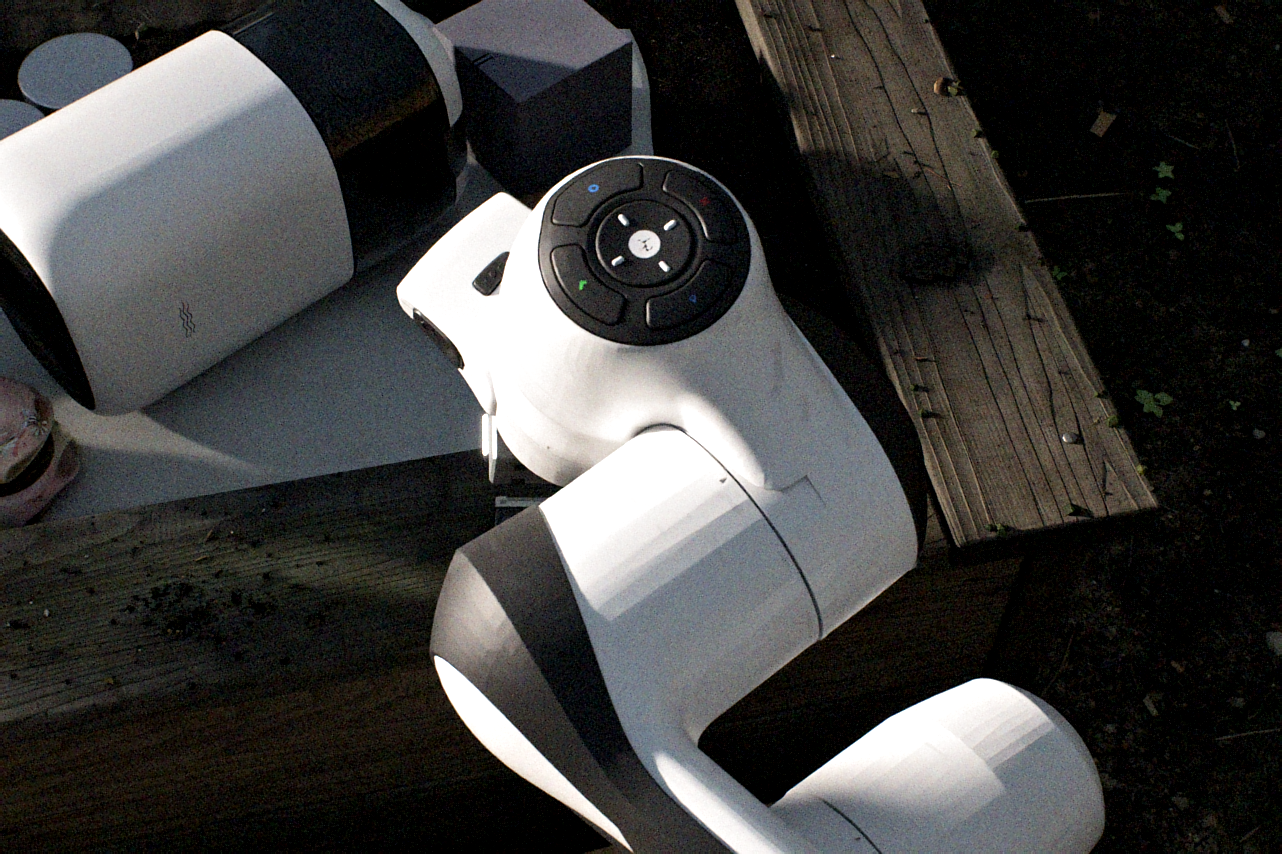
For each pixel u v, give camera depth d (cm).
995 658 122.6
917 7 131.1
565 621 56.6
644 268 56.7
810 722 124.2
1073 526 104.5
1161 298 197.4
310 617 99.7
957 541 103.6
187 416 116.2
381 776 116.2
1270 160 210.2
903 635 116.8
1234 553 177.4
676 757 56.3
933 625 116.6
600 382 58.4
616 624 56.9
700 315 56.3
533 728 56.6
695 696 58.3
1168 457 184.2
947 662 121.5
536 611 56.7
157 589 100.6
